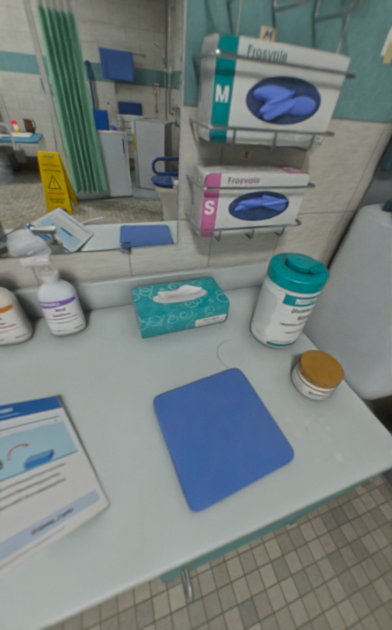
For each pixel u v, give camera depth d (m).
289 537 0.939
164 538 0.323
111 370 0.504
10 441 0.337
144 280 0.622
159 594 0.807
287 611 0.803
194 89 0.422
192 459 0.383
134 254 0.585
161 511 0.343
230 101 0.385
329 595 0.836
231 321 0.641
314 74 0.397
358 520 0.994
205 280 0.656
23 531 0.271
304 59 0.380
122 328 0.592
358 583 0.863
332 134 0.451
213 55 0.335
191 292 0.608
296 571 0.872
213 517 0.343
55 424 0.393
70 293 0.503
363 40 0.453
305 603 0.818
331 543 0.935
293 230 0.691
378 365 0.673
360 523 0.988
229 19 0.380
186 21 0.368
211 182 0.457
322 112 0.439
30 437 0.356
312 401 0.488
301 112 0.423
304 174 0.506
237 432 0.419
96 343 0.552
